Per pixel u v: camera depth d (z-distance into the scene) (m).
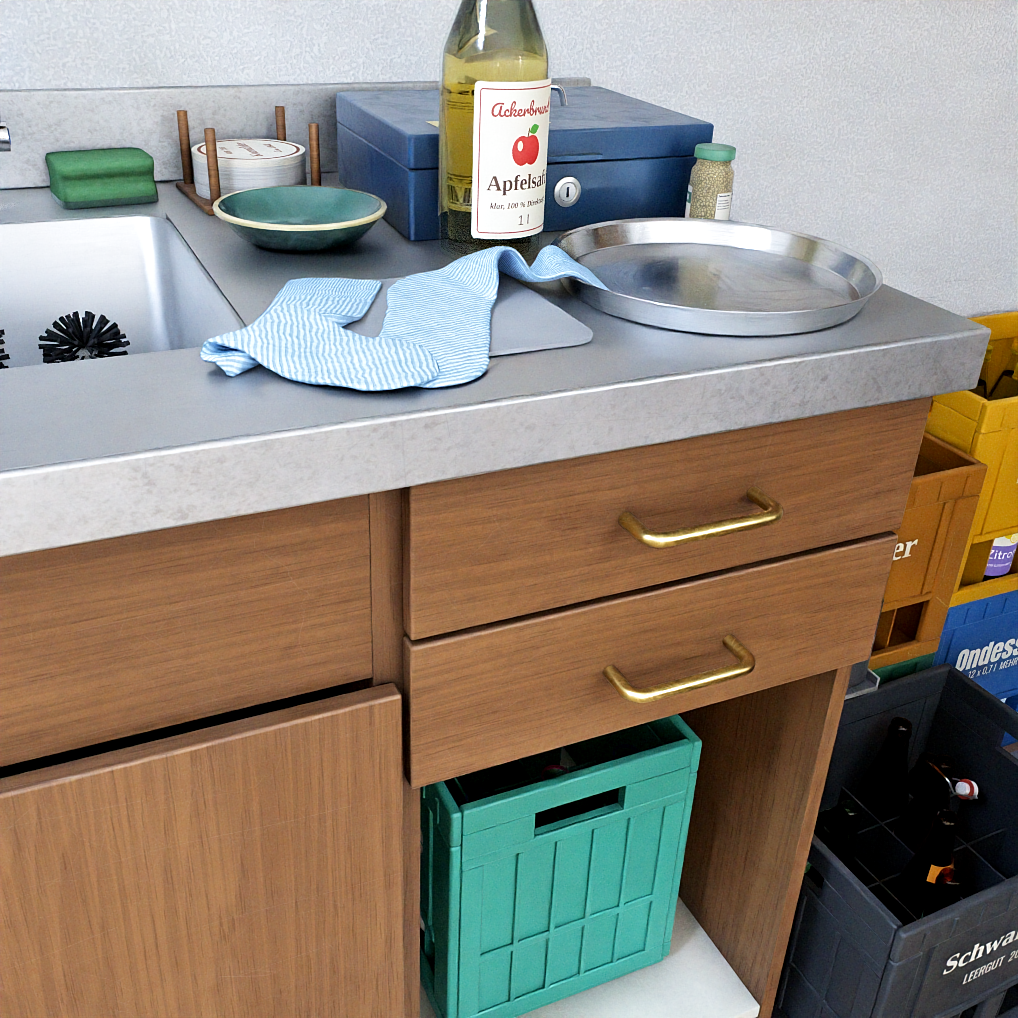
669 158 1.020
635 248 0.958
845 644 0.952
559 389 0.679
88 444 0.587
